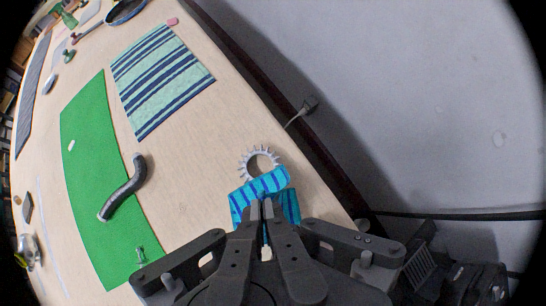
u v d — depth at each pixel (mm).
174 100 340
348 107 663
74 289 217
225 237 94
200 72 357
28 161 292
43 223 250
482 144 248
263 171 314
